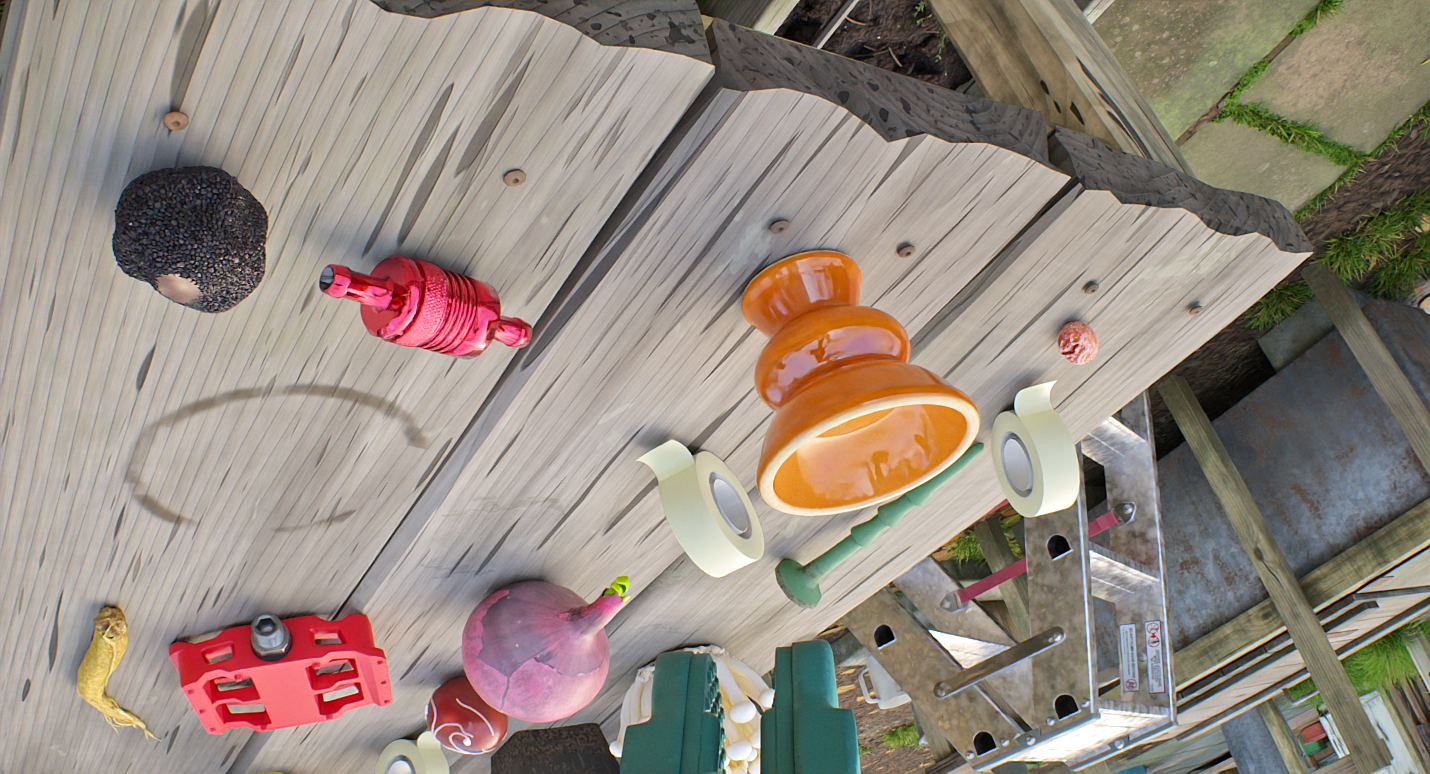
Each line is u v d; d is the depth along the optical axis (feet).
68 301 1.166
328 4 0.972
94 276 1.148
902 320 1.640
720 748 0.777
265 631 1.830
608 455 1.735
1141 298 1.774
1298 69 5.837
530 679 1.872
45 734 2.072
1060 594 5.666
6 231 1.069
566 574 2.040
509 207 1.240
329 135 1.090
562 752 2.705
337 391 1.421
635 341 1.511
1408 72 6.106
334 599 1.896
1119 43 5.333
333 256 1.231
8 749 2.085
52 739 2.099
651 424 1.692
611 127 1.188
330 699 2.253
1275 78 5.853
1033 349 1.819
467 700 2.211
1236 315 1.910
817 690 0.734
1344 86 6.066
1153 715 6.185
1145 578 6.503
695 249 1.388
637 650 2.453
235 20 0.962
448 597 2.001
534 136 1.165
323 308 1.294
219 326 1.266
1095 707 5.437
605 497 1.845
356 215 1.193
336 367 1.384
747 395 1.698
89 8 0.905
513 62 1.079
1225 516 8.462
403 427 1.531
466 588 1.986
